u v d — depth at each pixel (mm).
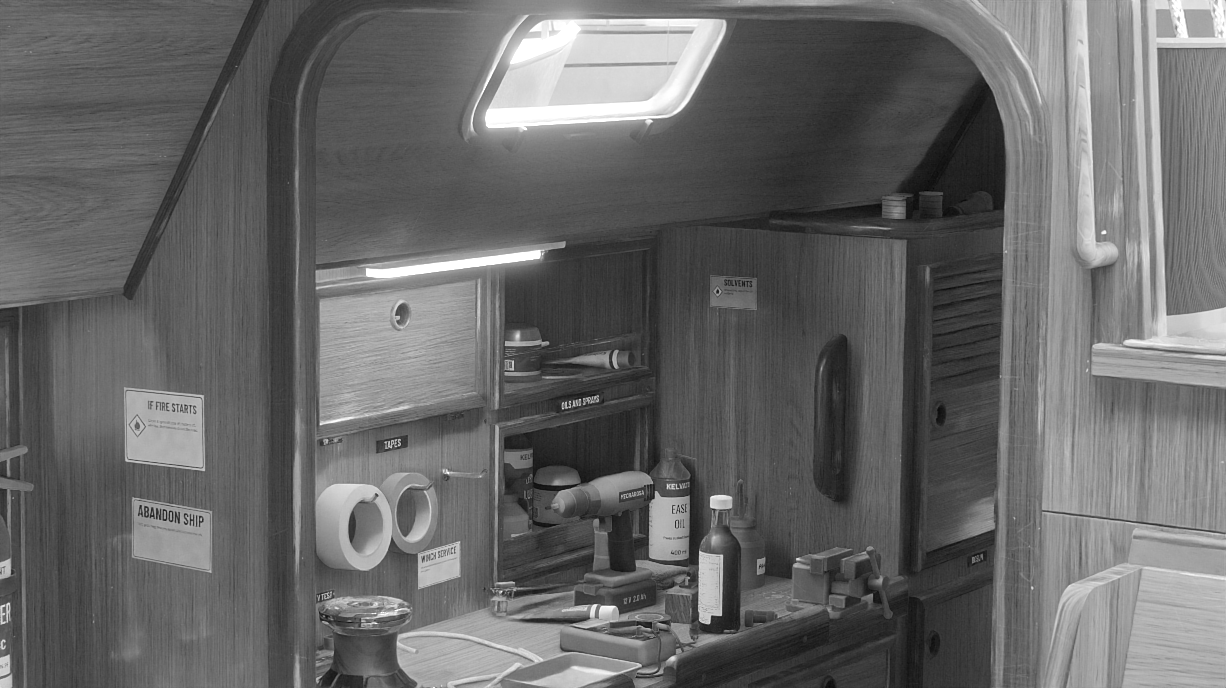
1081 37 2406
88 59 2851
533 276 4545
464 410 3992
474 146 3541
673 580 4259
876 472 4247
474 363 4013
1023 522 2552
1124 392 2493
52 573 3261
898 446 4221
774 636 3898
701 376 4404
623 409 4351
